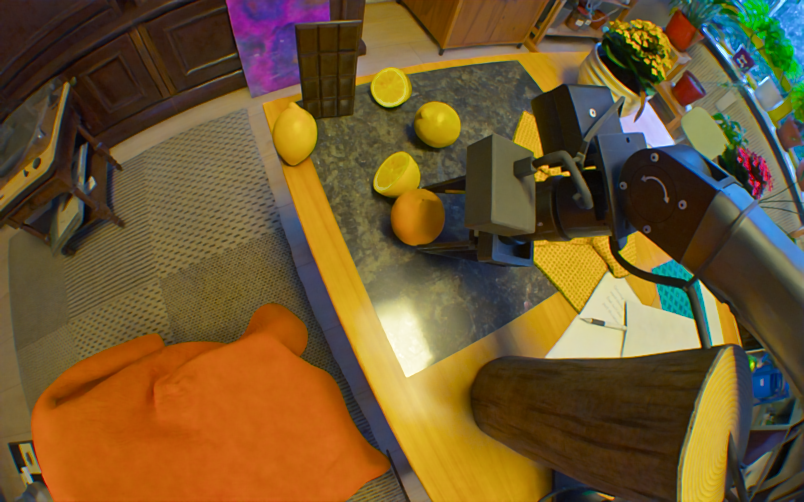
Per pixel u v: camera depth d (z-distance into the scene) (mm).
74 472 196
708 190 122
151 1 711
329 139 433
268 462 508
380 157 436
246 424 526
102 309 898
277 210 1155
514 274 416
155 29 788
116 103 952
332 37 304
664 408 114
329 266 381
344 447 560
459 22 1361
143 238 1021
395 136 452
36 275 835
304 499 483
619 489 126
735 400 99
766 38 794
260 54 1120
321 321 1067
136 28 736
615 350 407
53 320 811
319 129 436
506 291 406
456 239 417
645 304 443
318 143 428
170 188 1103
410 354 363
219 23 942
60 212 753
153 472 351
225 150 1194
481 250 288
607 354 403
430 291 390
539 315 405
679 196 143
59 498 142
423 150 452
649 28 361
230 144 1206
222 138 1209
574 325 409
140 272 981
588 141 192
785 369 72
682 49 1170
